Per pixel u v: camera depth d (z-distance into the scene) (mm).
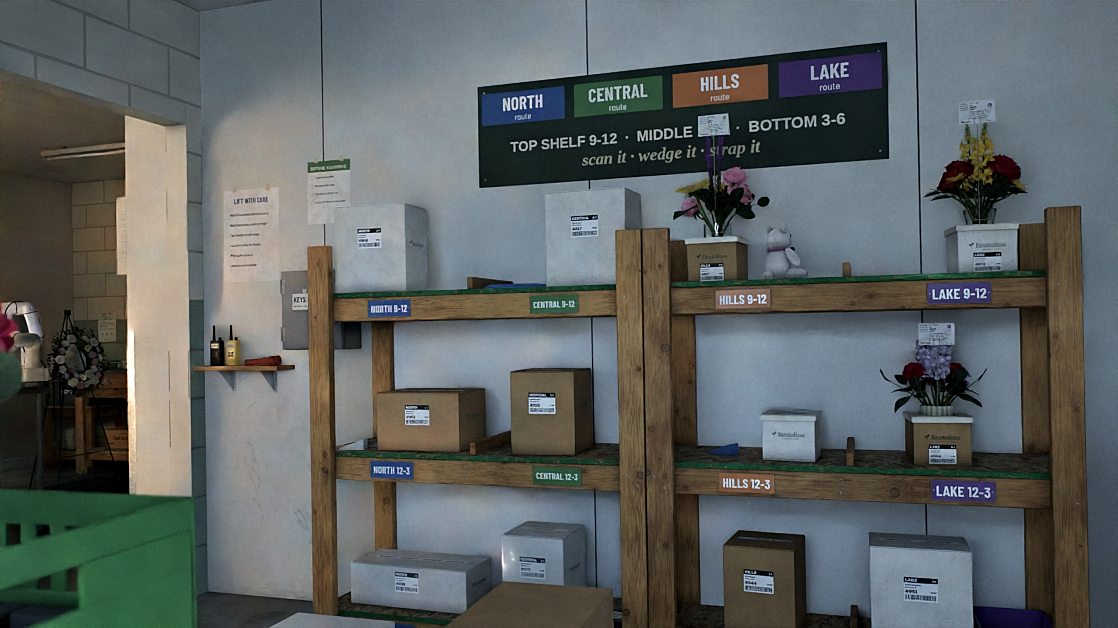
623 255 2981
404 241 3368
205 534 4101
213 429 4105
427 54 3765
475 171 3695
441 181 3744
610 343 3512
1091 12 2990
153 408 4212
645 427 2959
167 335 4187
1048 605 2991
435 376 3751
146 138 4228
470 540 3700
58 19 3396
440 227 3745
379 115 3837
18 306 5498
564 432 3152
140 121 4239
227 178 4083
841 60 3231
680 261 3383
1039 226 3001
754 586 3000
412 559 3465
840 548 3240
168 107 3931
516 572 3239
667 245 2935
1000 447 3075
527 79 3624
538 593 1872
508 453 3233
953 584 2761
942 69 3135
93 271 8601
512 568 3245
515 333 3638
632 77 3476
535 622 1687
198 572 4054
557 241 3164
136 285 4245
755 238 3337
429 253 3761
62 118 6120
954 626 2760
